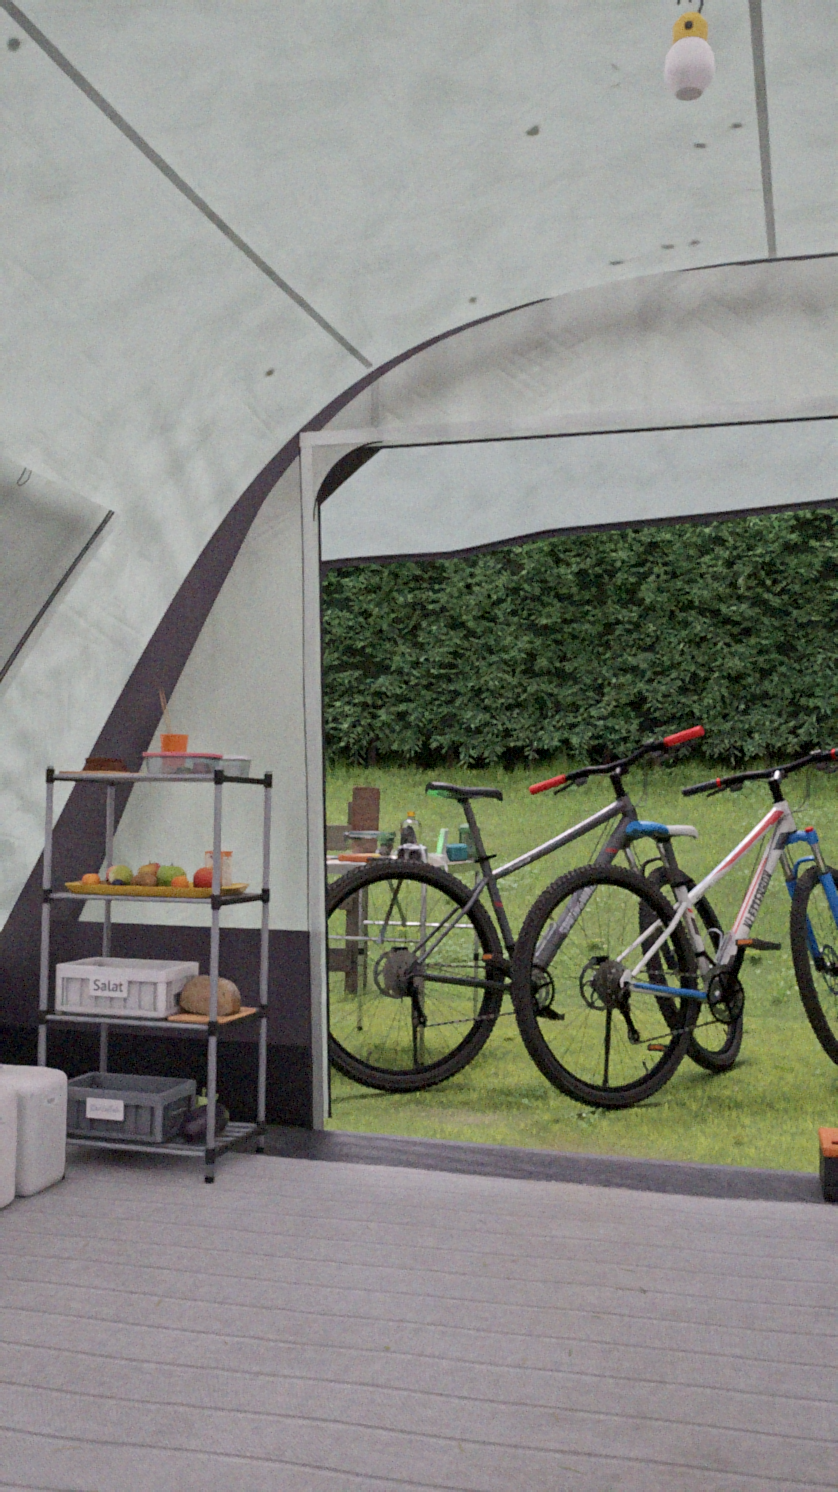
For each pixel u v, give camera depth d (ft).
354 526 13.535
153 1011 10.701
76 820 12.791
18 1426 6.238
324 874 12.145
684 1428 6.325
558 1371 6.955
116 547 11.389
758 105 8.371
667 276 10.995
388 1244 8.972
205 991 10.863
